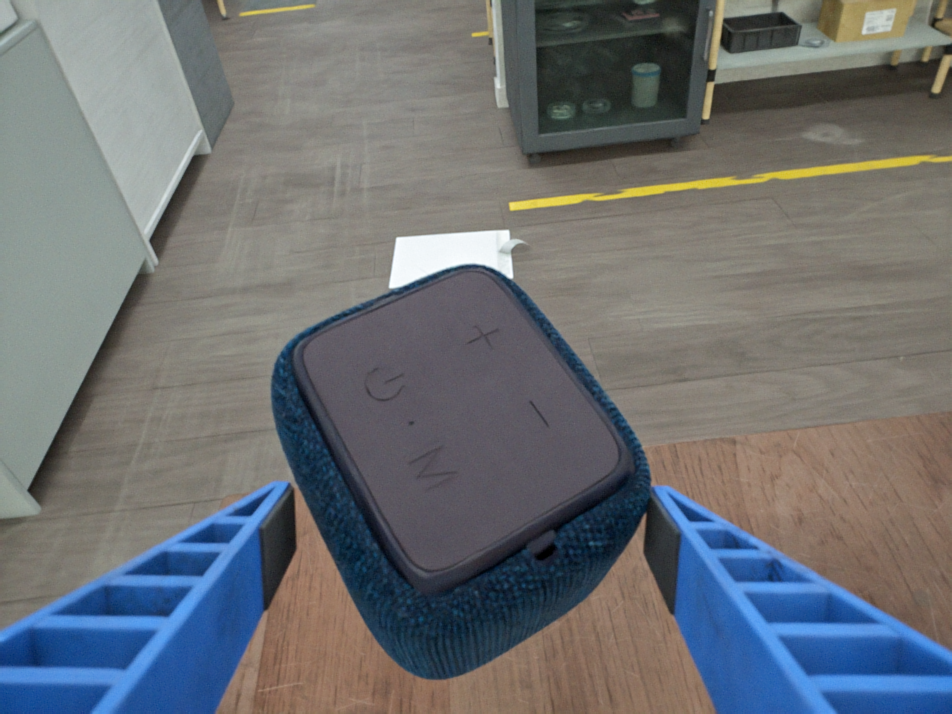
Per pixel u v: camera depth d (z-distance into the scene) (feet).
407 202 7.511
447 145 8.477
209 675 0.384
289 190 7.951
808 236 6.406
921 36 7.978
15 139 4.949
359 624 1.354
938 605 1.284
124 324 6.286
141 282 6.780
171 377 5.683
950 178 6.948
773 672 0.327
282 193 7.911
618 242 6.595
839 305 5.647
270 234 7.253
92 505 4.752
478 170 7.923
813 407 4.861
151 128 7.307
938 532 1.395
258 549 0.470
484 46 11.049
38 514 4.733
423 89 9.905
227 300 6.429
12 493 4.563
